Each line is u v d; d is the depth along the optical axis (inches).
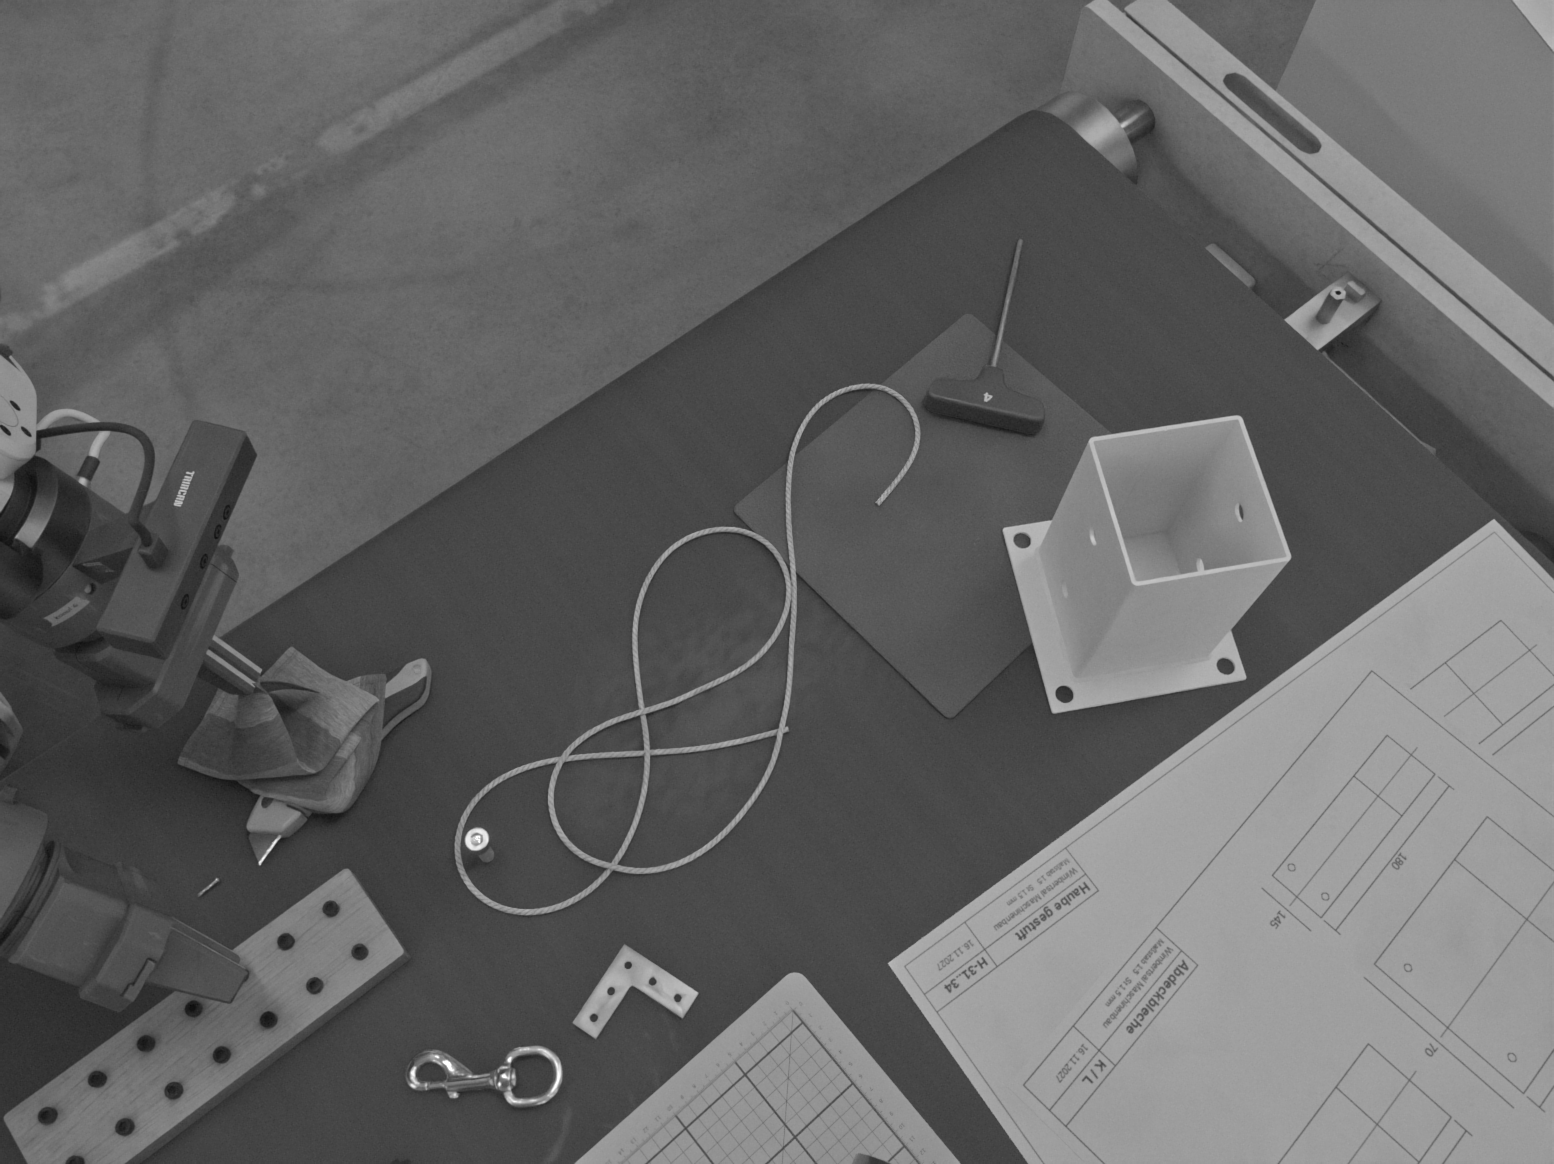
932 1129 38.21
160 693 35.03
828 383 47.81
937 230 50.56
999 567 45.01
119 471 83.18
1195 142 54.72
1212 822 41.89
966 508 45.85
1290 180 51.92
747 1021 39.12
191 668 35.83
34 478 32.23
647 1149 37.71
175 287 88.58
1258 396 48.05
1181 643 42.19
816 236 91.51
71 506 32.36
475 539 45.07
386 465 83.82
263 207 91.29
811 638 43.98
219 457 30.89
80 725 69.88
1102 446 39.16
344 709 41.36
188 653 35.75
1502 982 40.18
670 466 46.34
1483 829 42.00
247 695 38.98
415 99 95.29
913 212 51.02
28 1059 38.33
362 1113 38.00
